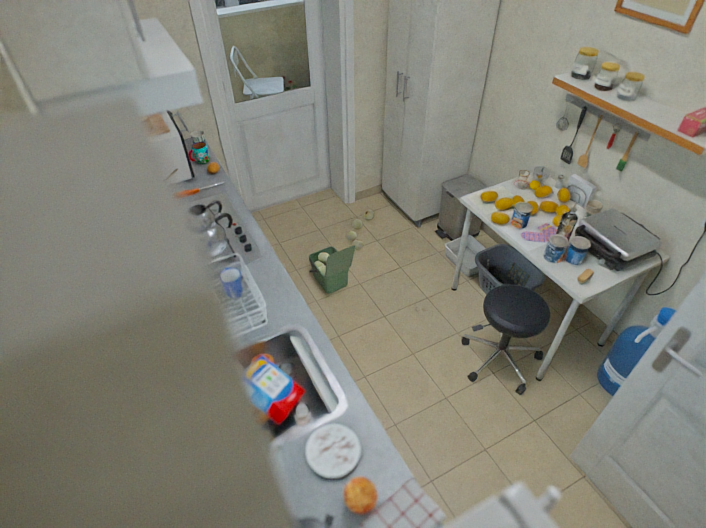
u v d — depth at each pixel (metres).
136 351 0.244
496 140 3.158
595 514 2.156
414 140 3.195
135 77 1.397
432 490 2.242
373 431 1.516
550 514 2.159
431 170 3.317
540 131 2.796
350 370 2.730
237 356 0.286
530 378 2.675
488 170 3.335
